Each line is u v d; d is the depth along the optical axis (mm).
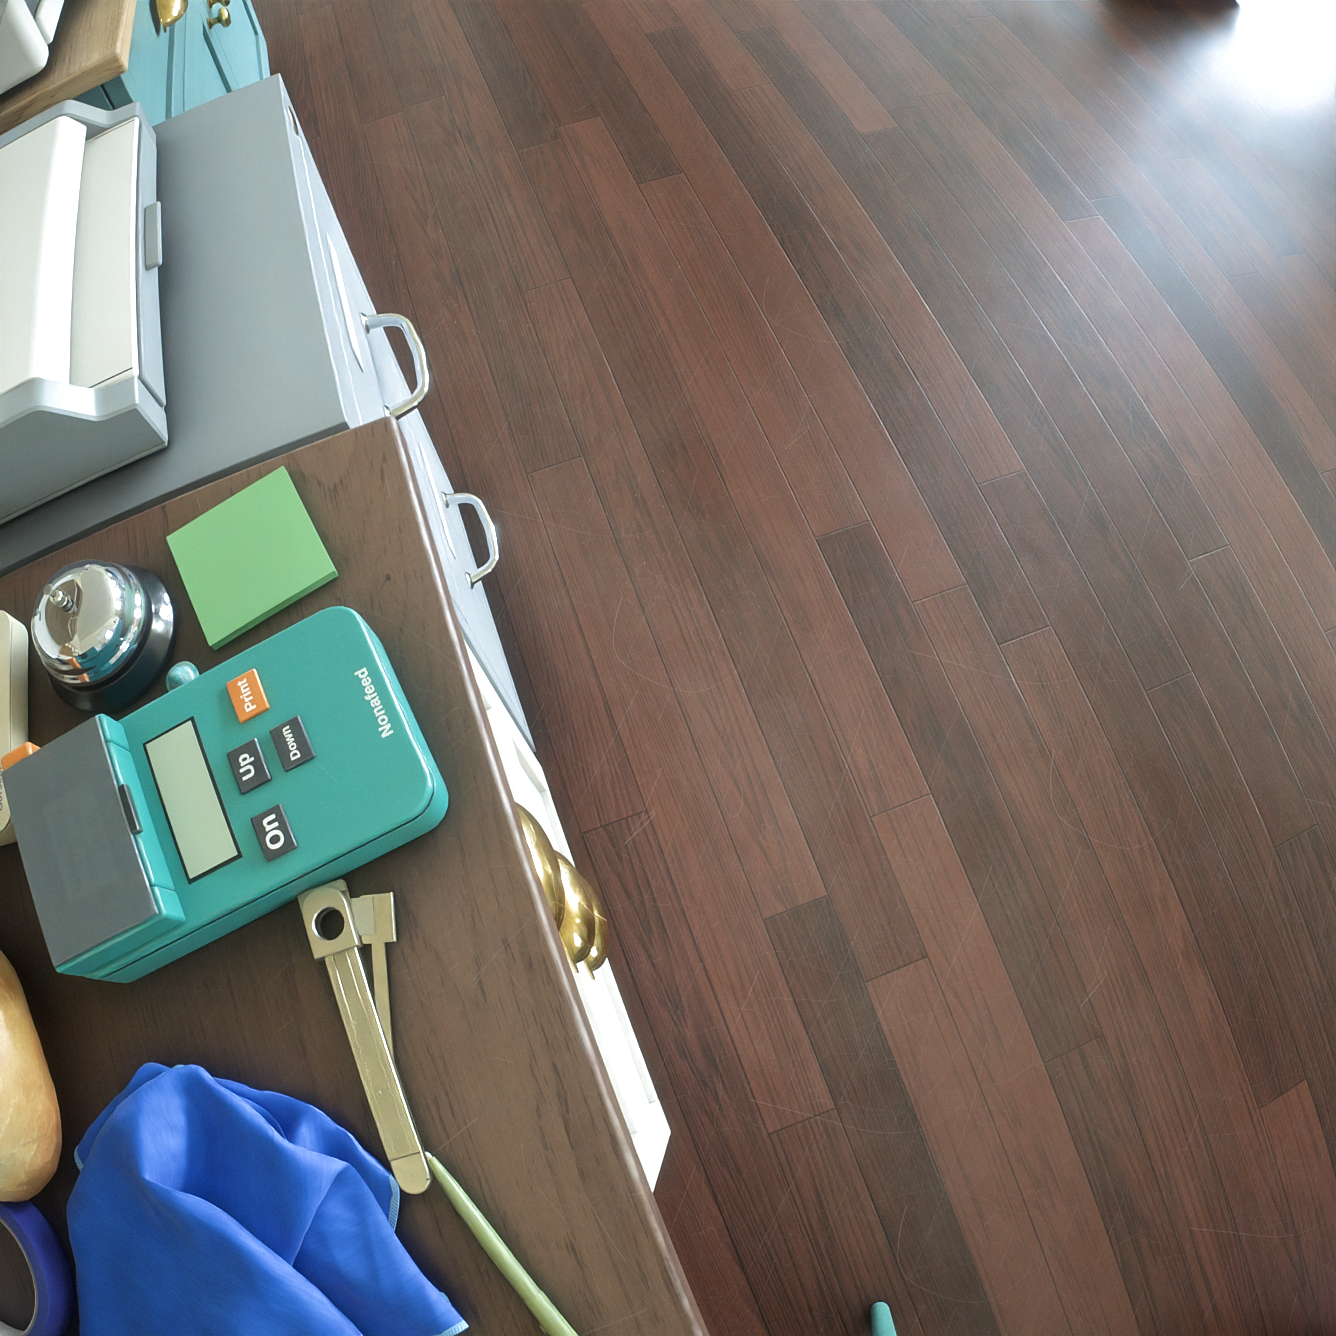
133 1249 363
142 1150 360
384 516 505
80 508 538
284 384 561
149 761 427
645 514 1336
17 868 444
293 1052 415
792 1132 1070
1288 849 1159
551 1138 402
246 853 412
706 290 1467
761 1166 1058
